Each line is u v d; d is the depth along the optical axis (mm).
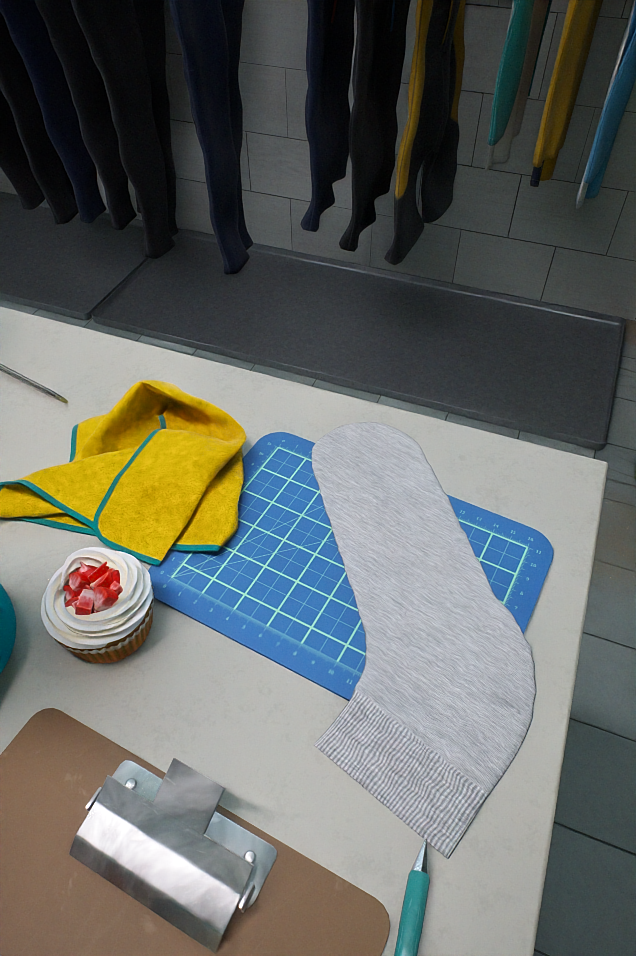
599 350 2039
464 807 355
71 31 1682
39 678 408
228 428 515
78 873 335
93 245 2482
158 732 385
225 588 445
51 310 2200
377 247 2302
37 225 2585
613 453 1759
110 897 328
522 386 1933
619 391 1920
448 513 482
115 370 601
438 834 346
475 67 1805
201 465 480
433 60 1480
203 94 1609
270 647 416
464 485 506
